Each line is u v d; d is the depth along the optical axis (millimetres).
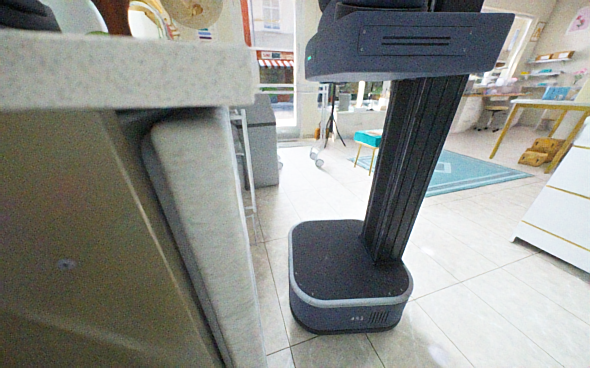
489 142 3498
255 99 1639
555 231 1037
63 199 106
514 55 4609
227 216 166
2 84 80
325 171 2297
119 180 110
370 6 303
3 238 105
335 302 634
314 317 673
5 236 105
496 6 3801
